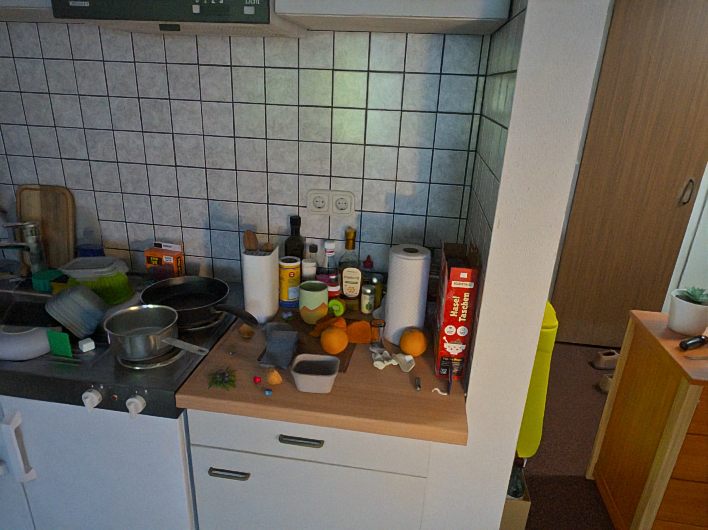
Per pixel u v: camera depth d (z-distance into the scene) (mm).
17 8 1123
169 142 1497
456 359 1130
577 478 2062
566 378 2778
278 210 1523
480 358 1049
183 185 1541
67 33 1424
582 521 1857
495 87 1098
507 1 954
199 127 1465
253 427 1074
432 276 1382
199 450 1123
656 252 2841
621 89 2565
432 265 1389
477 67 1292
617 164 2701
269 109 1414
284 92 1391
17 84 1503
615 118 2619
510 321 1007
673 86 2524
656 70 2510
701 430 1434
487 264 972
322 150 1434
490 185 1039
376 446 1042
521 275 968
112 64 1436
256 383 1103
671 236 2796
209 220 1573
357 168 1437
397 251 1225
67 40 1431
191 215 1575
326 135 1416
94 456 1168
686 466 1486
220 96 1422
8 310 1204
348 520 1131
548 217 919
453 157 1385
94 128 1518
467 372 1130
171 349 1187
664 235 2800
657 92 2545
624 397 1827
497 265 968
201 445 1124
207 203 1552
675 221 2763
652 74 2519
